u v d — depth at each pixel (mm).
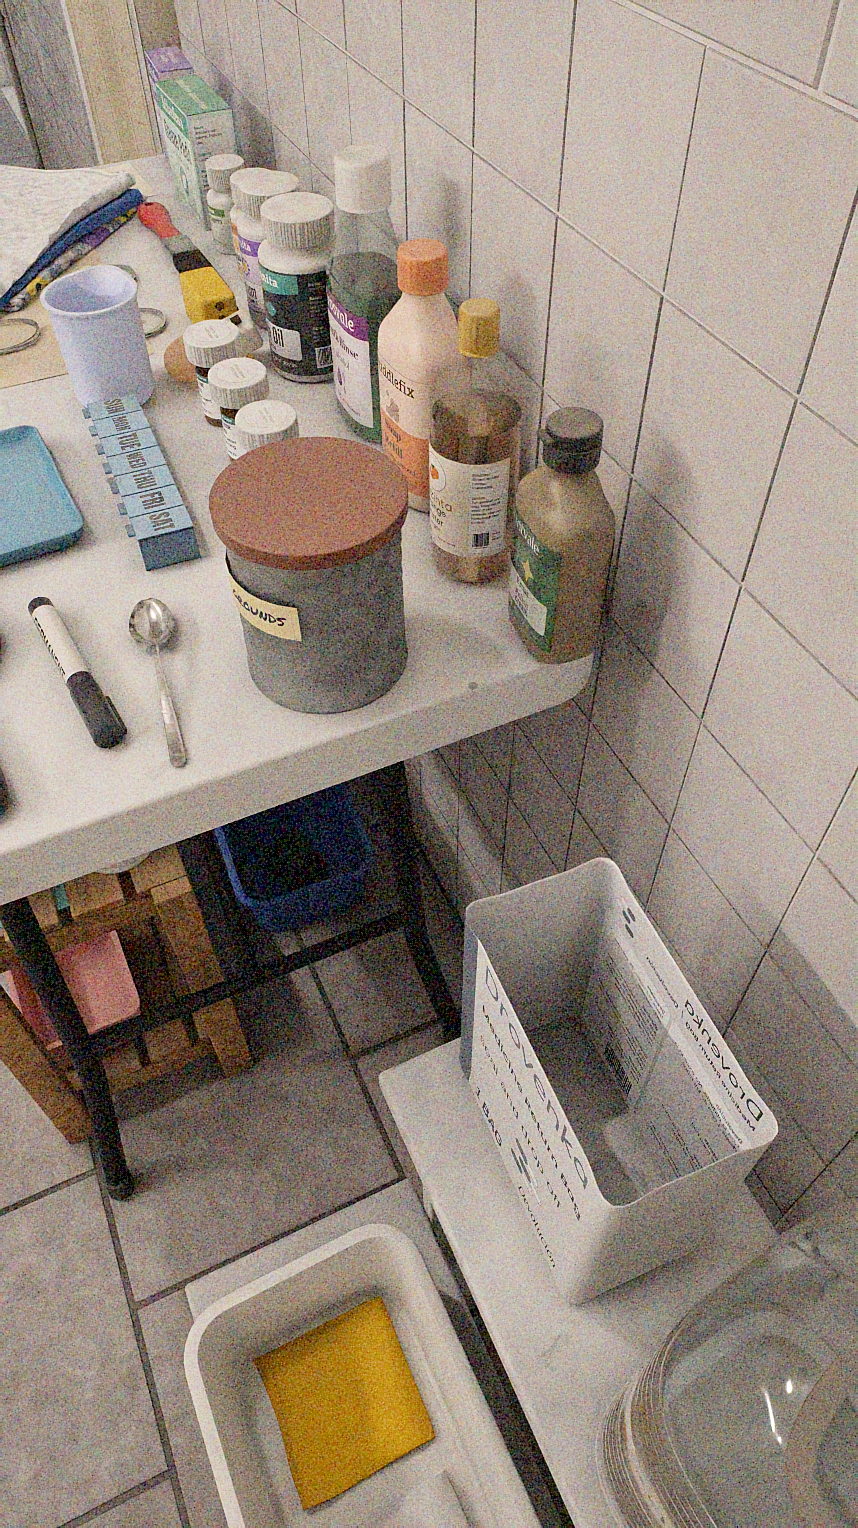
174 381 842
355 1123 1183
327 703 593
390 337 648
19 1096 1207
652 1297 613
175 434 791
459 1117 684
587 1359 592
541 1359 592
